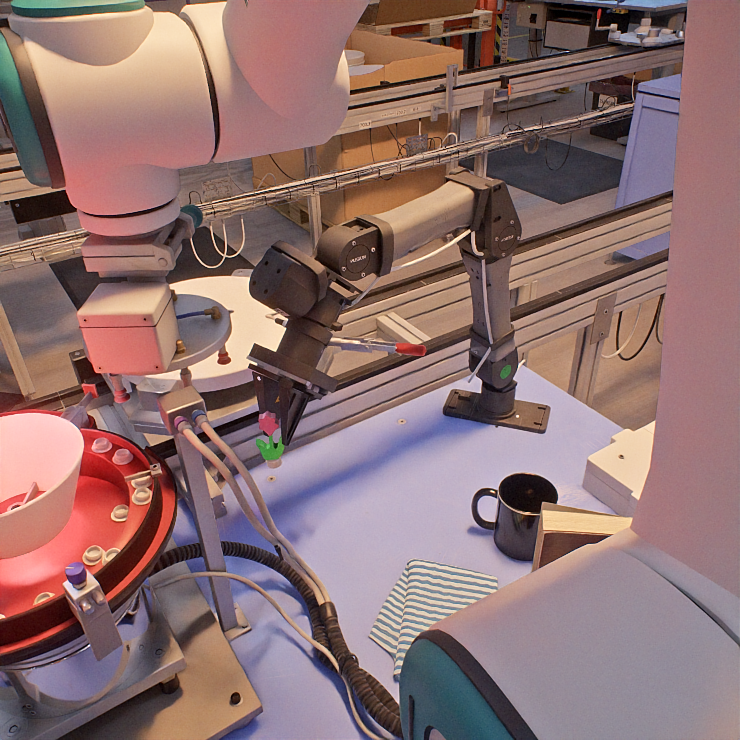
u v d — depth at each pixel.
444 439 1.191
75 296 3.469
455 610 0.881
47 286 3.592
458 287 1.572
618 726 0.397
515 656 0.432
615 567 0.491
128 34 0.558
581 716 0.400
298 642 0.870
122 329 0.643
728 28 0.365
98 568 0.626
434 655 0.451
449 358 1.323
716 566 0.471
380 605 0.912
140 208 0.632
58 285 3.598
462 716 0.415
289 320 0.864
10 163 2.479
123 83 0.565
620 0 4.933
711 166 0.395
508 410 1.215
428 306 1.547
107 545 0.679
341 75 0.646
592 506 1.049
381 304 1.465
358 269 0.864
